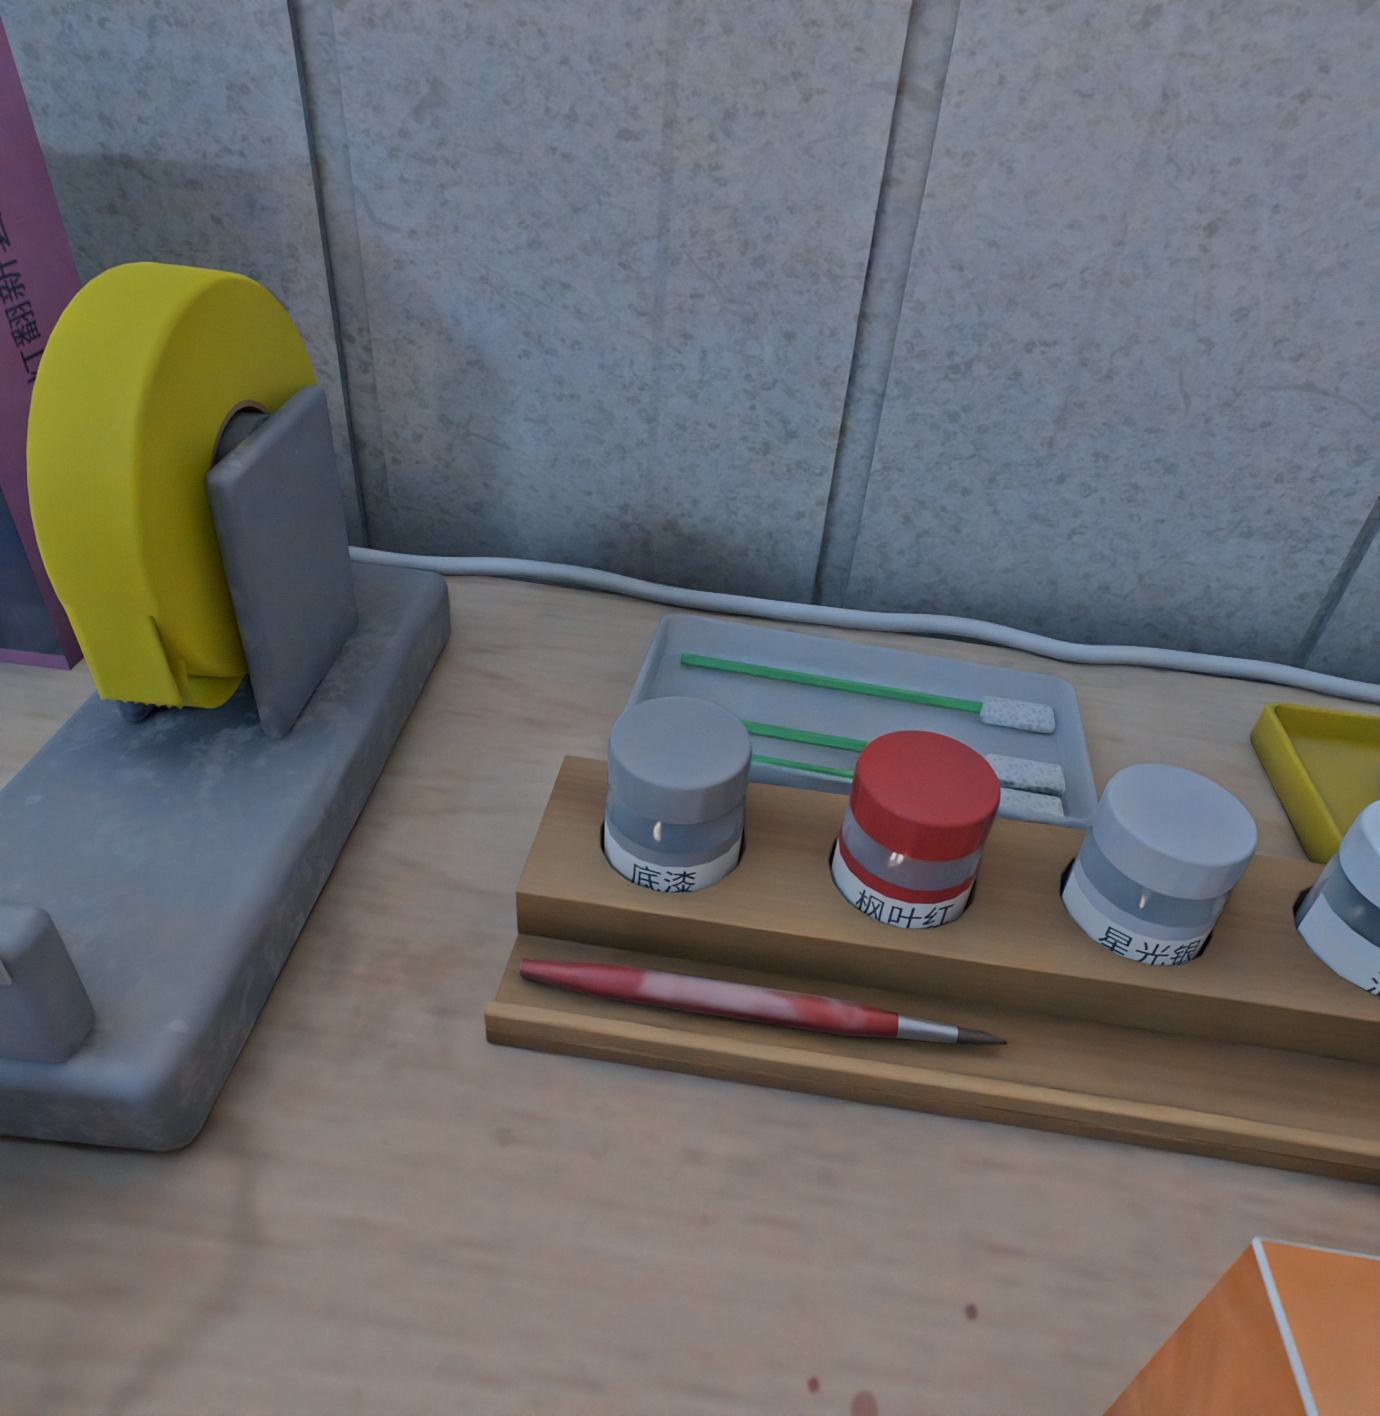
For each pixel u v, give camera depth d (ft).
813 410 1.200
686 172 1.065
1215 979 0.784
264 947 0.749
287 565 0.846
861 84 0.999
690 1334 0.618
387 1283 0.627
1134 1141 0.739
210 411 0.766
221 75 1.065
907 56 0.992
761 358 1.171
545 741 1.056
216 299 0.757
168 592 0.735
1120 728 1.159
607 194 1.087
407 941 0.836
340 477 1.331
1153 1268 0.675
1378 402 1.117
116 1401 0.568
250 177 1.122
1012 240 1.065
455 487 1.319
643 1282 0.640
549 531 1.340
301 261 1.169
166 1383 0.577
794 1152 0.718
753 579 1.346
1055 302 1.096
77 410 0.680
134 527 0.692
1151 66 0.963
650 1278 0.642
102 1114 0.641
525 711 1.093
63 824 0.785
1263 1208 0.715
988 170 1.030
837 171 1.047
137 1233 0.638
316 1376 0.585
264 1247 0.638
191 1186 0.664
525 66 1.025
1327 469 1.167
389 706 0.981
